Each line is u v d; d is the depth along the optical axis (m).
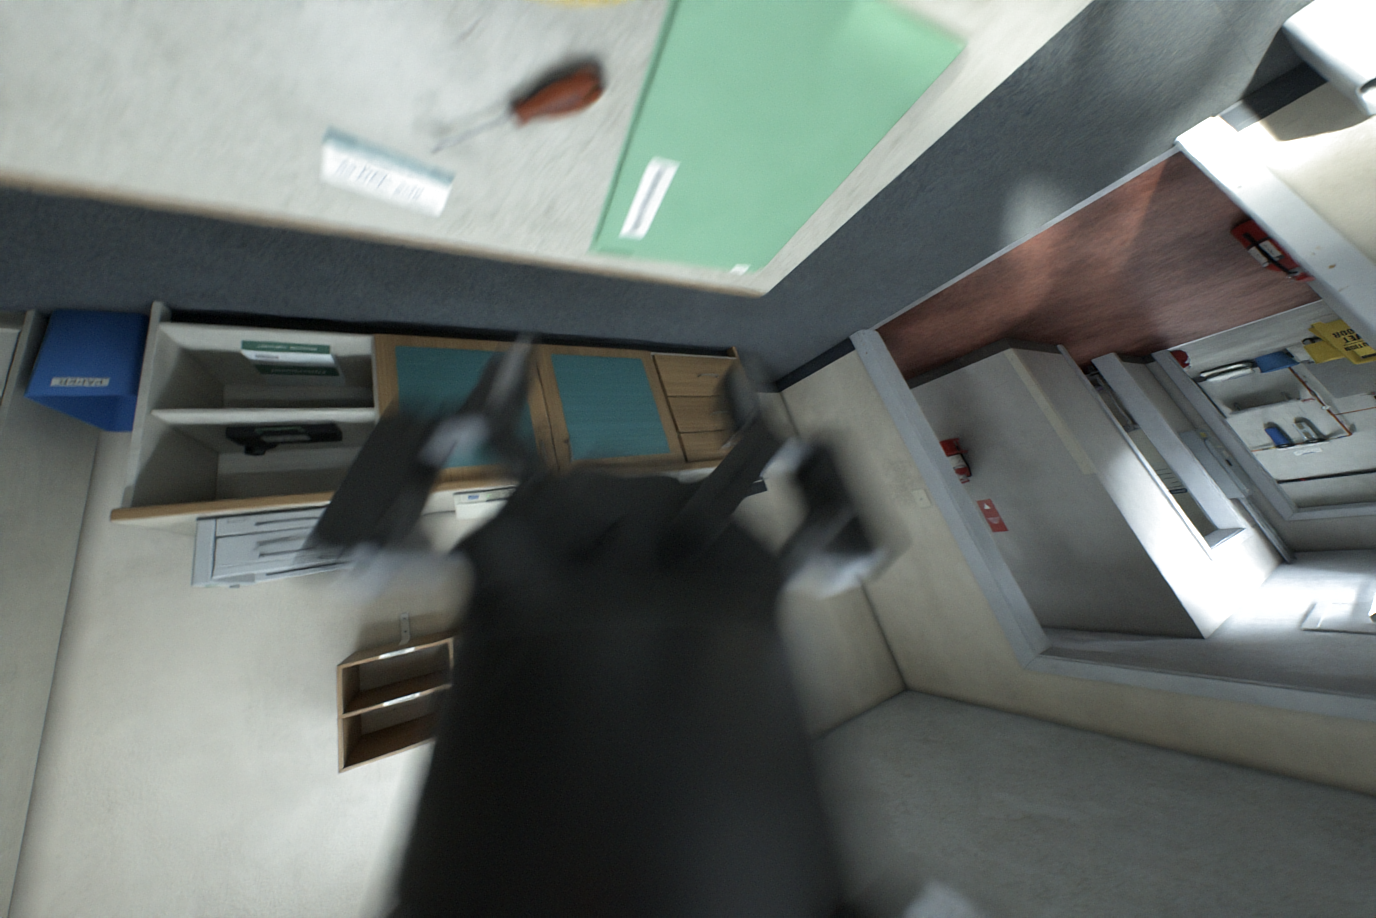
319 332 1.398
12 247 1.002
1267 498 3.621
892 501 2.280
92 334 1.206
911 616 2.245
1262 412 5.594
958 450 3.135
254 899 1.127
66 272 1.094
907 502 2.208
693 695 0.061
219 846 1.140
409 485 0.107
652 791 0.052
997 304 2.333
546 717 0.058
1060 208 1.580
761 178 0.440
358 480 0.099
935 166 1.267
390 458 0.105
